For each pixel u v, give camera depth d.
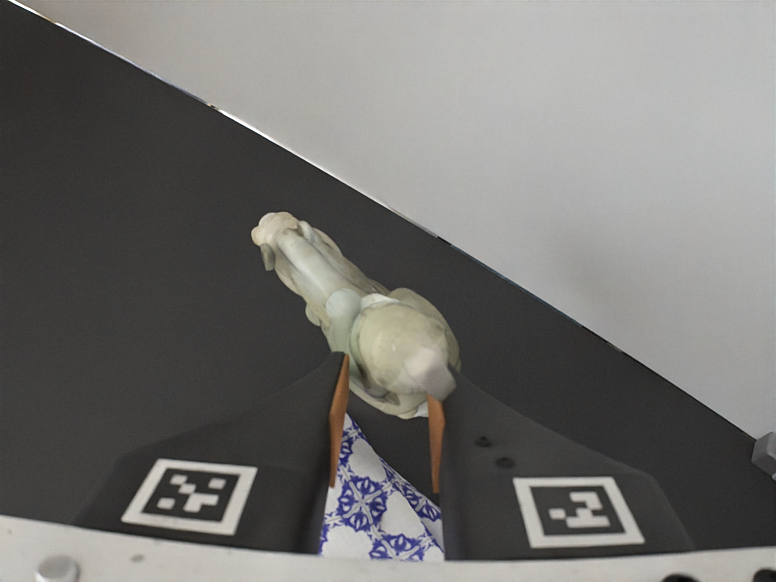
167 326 0.321
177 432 0.289
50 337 0.303
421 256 0.380
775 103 0.219
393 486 0.241
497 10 0.267
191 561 0.071
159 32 0.406
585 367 0.354
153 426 0.288
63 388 0.289
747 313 0.294
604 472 0.103
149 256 0.345
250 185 0.390
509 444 0.114
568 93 0.277
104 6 0.419
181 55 0.410
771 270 0.270
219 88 0.412
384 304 0.144
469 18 0.278
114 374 0.299
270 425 0.120
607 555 0.082
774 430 0.330
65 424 0.278
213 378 0.309
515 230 0.353
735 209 0.262
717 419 0.349
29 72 0.424
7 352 0.293
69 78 0.426
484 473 0.104
